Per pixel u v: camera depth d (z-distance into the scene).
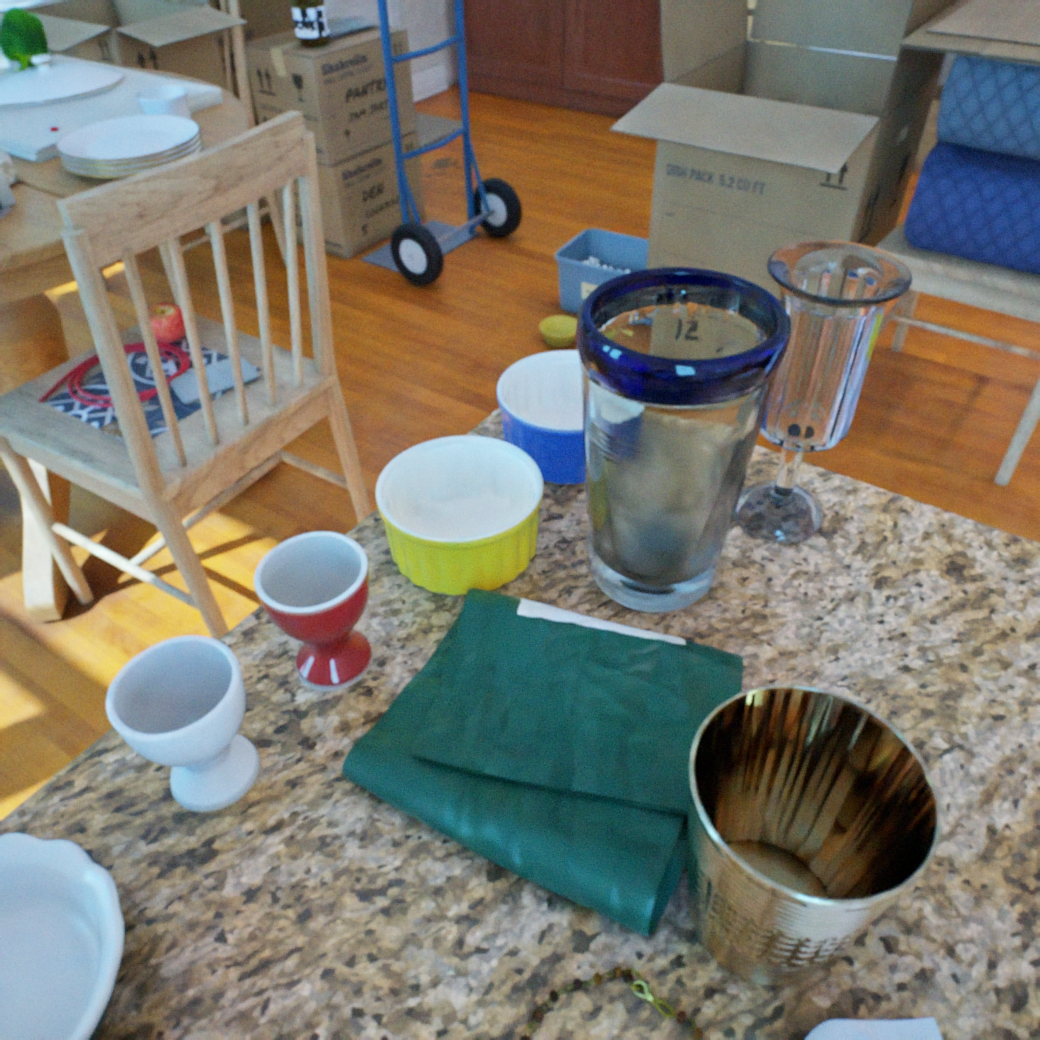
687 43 1.815
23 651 1.582
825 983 0.301
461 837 0.331
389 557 0.466
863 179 1.656
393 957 0.310
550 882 0.316
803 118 1.605
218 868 0.336
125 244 0.982
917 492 1.880
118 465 1.258
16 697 1.504
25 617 1.646
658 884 0.306
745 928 0.269
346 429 1.512
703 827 0.253
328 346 1.398
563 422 0.547
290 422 1.405
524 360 0.532
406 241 2.576
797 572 0.453
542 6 3.778
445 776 0.347
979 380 2.211
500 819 0.329
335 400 1.468
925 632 0.420
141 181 0.966
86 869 0.308
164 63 2.161
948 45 1.384
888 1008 0.295
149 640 1.597
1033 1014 0.293
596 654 0.395
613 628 0.405
